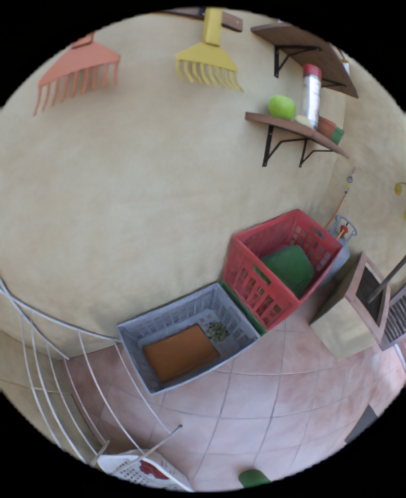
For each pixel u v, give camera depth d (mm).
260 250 846
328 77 162
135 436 341
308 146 535
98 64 66
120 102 179
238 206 563
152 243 467
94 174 256
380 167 455
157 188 364
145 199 366
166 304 740
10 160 93
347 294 586
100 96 145
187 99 237
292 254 819
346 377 512
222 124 321
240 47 133
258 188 555
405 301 374
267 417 467
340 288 853
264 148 437
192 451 304
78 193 258
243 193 532
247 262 607
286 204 747
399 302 467
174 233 489
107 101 162
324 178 843
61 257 311
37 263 265
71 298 402
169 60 140
